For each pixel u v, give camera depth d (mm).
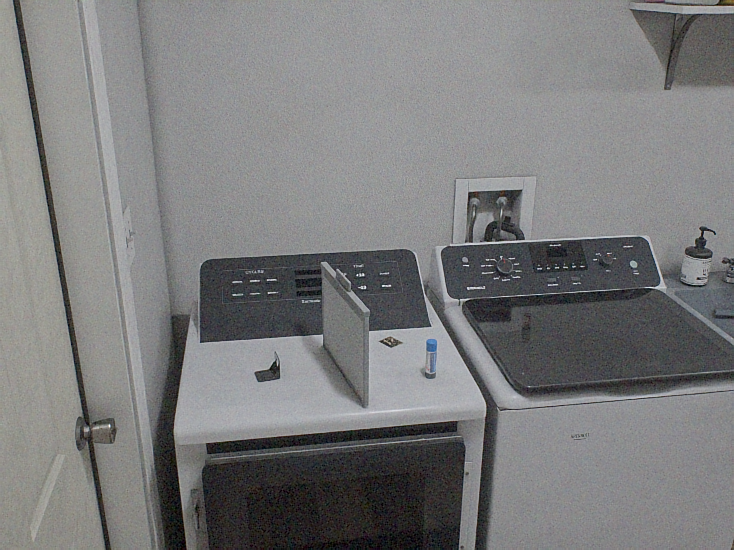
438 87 2113
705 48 2199
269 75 2024
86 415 1478
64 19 1203
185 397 1612
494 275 2118
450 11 2037
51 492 1236
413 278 2040
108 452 1526
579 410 1670
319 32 2002
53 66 1227
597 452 1726
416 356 1791
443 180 2224
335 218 2214
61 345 1348
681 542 1887
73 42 1218
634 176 2323
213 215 2150
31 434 1150
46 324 1261
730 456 1800
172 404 2152
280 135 2092
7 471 1034
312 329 1909
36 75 1228
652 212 2383
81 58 1229
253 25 1968
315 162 2139
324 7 1980
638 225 2393
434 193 2235
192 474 1570
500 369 1742
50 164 1286
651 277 2175
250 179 2127
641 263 2193
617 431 1712
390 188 2206
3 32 1122
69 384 1388
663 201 2374
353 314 1567
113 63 1507
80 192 1313
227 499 1566
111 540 1611
